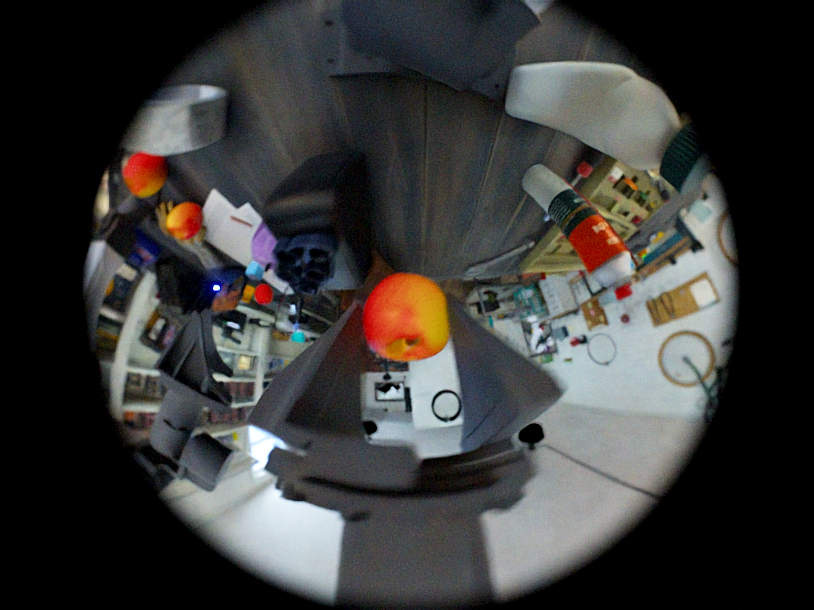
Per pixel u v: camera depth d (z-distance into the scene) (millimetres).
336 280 167
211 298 296
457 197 230
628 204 126
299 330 1489
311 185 82
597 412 1033
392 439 2207
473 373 59
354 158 117
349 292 253
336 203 89
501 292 1760
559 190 126
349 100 88
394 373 4799
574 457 602
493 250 368
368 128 124
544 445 1077
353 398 70
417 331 87
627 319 873
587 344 1593
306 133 109
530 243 302
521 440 1201
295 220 85
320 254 113
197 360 65
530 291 2610
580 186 163
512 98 71
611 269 80
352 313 86
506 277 2389
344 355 70
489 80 63
